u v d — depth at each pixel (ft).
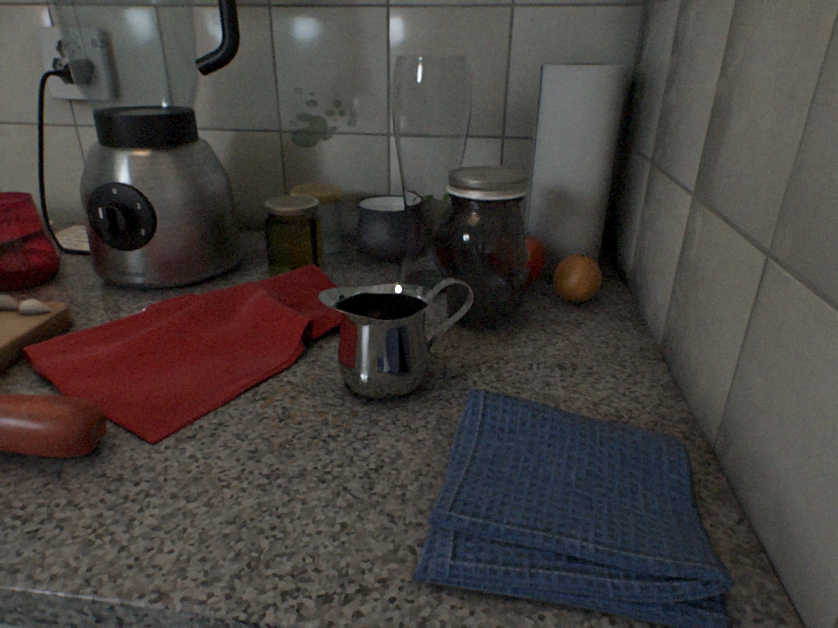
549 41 2.341
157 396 1.500
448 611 0.948
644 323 1.926
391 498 1.181
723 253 1.339
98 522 1.121
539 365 1.671
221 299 1.896
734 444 1.220
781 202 1.096
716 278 1.369
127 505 1.162
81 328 1.872
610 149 2.127
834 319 0.905
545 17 2.308
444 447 1.330
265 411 1.457
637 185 2.170
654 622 0.931
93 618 0.992
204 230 2.135
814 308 0.961
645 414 1.454
